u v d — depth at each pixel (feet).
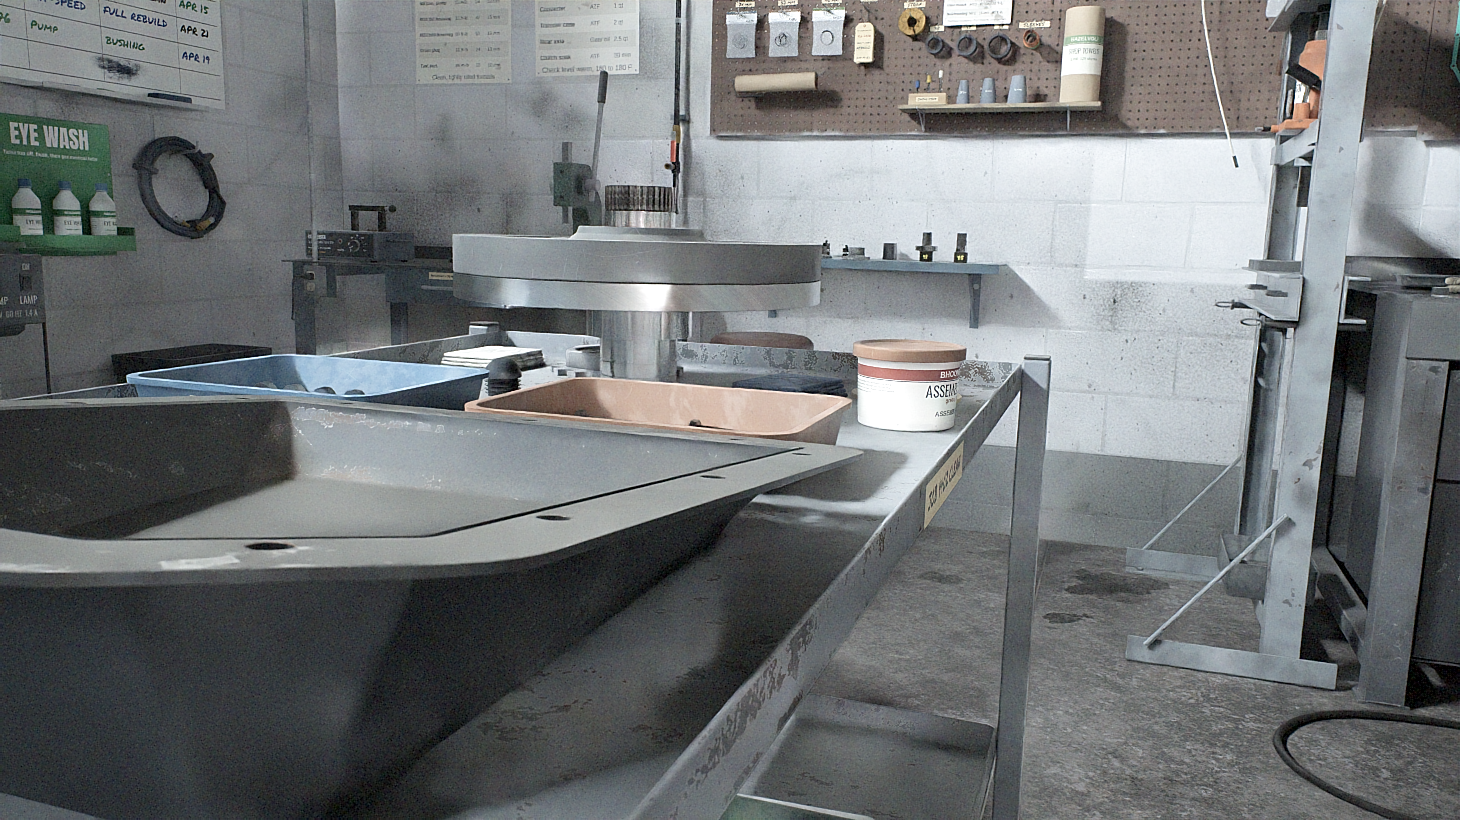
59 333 10.874
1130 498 11.749
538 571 0.996
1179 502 11.591
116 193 11.355
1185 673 8.461
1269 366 10.409
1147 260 11.357
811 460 1.532
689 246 2.589
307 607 0.771
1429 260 10.488
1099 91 11.185
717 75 12.508
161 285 11.978
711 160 12.785
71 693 0.778
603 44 13.014
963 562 11.170
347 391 2.562
